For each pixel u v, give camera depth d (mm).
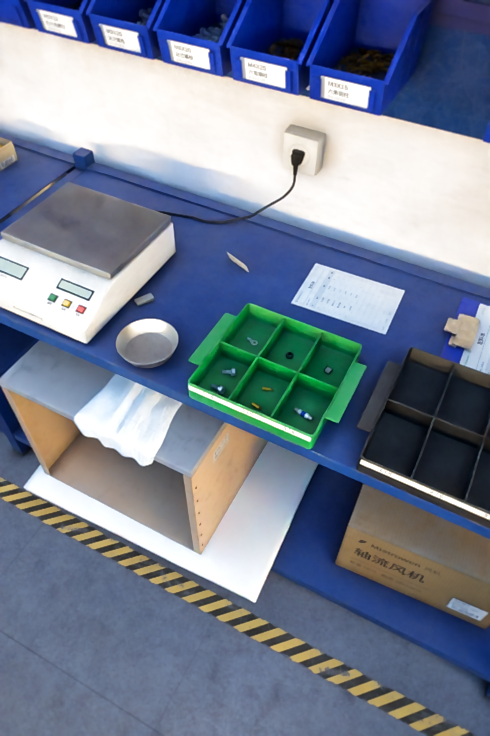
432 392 1071
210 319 1190
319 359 1119
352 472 975
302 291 1248
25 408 1388
